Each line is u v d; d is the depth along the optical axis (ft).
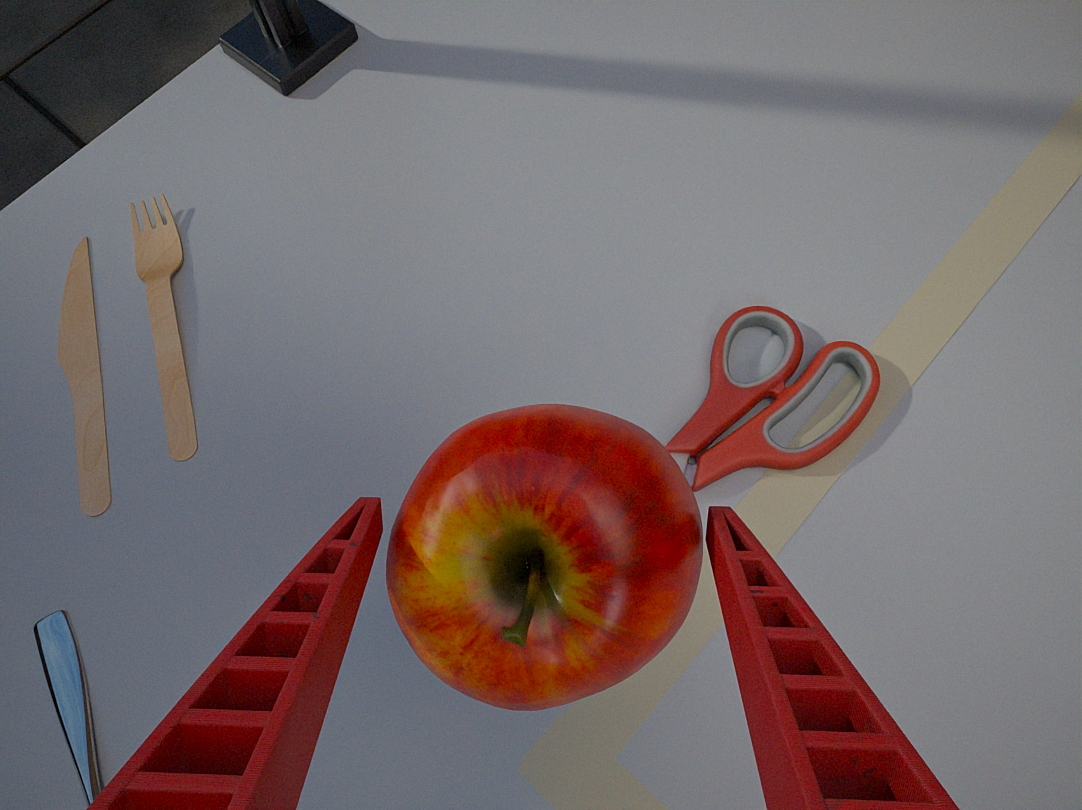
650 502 0.546
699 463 1.242
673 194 1.489
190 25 5.358
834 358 1.298
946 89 1.535
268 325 1.447
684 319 1.382
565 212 1.493
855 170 1.477
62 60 5.324
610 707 1.140
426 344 1.404
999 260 1.376
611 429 0.578
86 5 5.526
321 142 1.611
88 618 1.257
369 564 0.561
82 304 1.493
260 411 1.378
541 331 1.396
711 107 1.564
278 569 1.263
